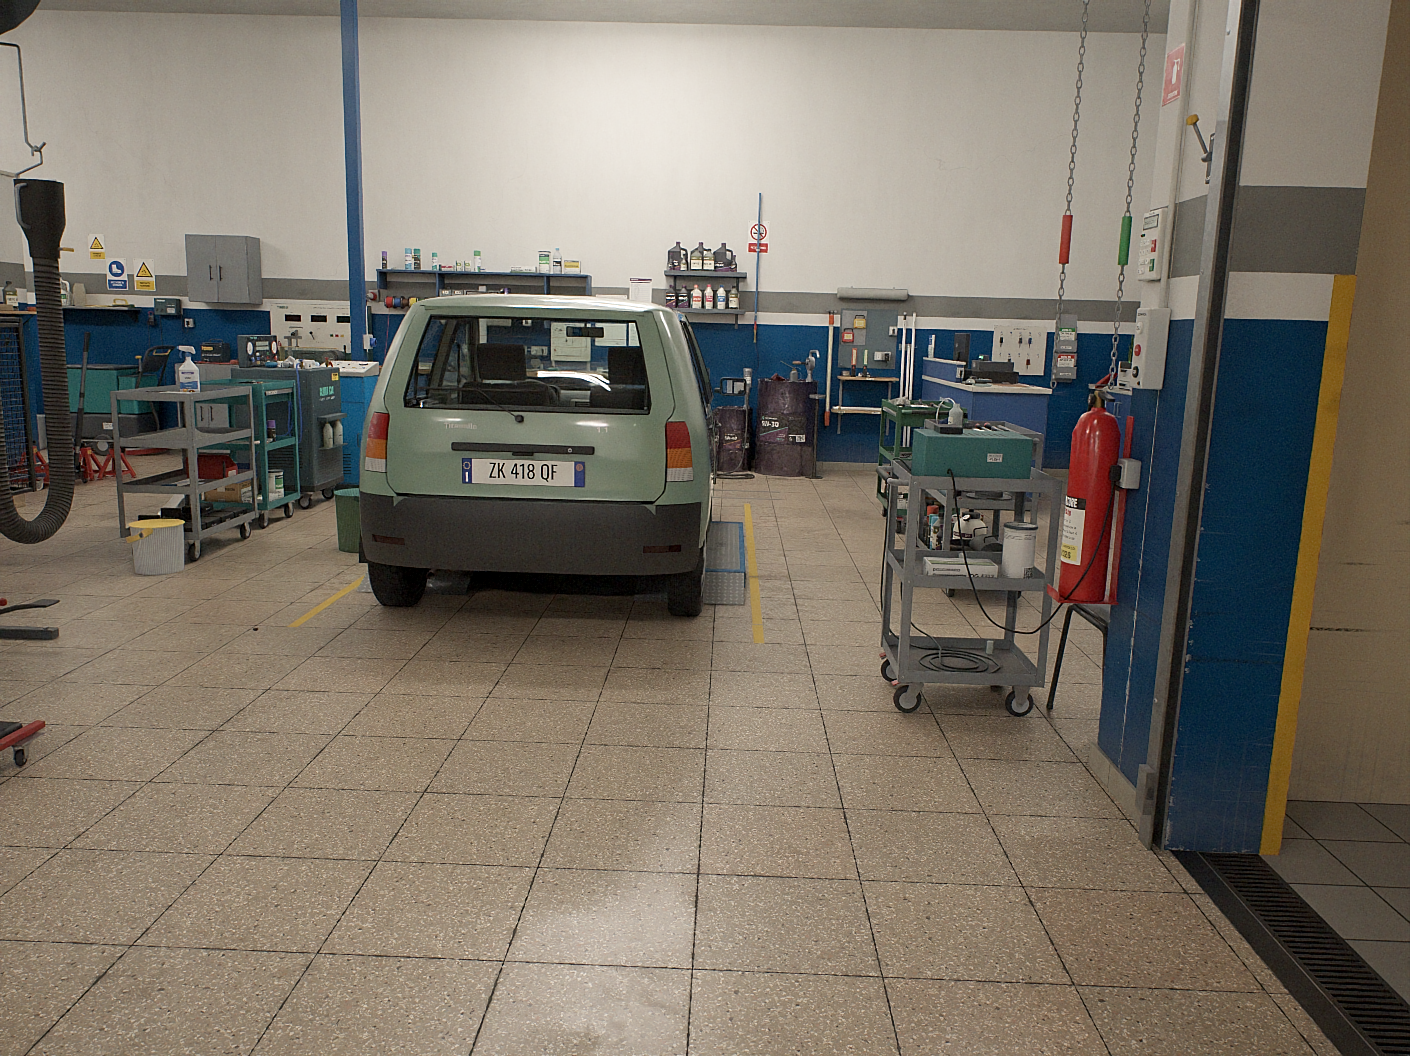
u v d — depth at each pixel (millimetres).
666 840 2805
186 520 6124
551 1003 2118
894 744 3505
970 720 3743
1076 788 3201
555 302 4579
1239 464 2639
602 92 9886
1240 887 2657
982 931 2417
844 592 5538
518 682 4009
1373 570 3028
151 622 4655
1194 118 2593
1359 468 2978
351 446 8249
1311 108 2486
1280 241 2541
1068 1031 2077
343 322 10184
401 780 3126
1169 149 2934
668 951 2306
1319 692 3097
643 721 3647
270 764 3213
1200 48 2756
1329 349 2580
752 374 10228
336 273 10252
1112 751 3214
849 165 9938
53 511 3542
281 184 10118
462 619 4837
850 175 9953
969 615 5150
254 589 5266
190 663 4122
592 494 4487
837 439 10397
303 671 4066
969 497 5689
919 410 6977
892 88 9806
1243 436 2626
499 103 9929
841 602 5331
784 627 4853
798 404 9777
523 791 3075
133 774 3116
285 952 2264
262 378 7311
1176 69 2899
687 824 2899
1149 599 2972
